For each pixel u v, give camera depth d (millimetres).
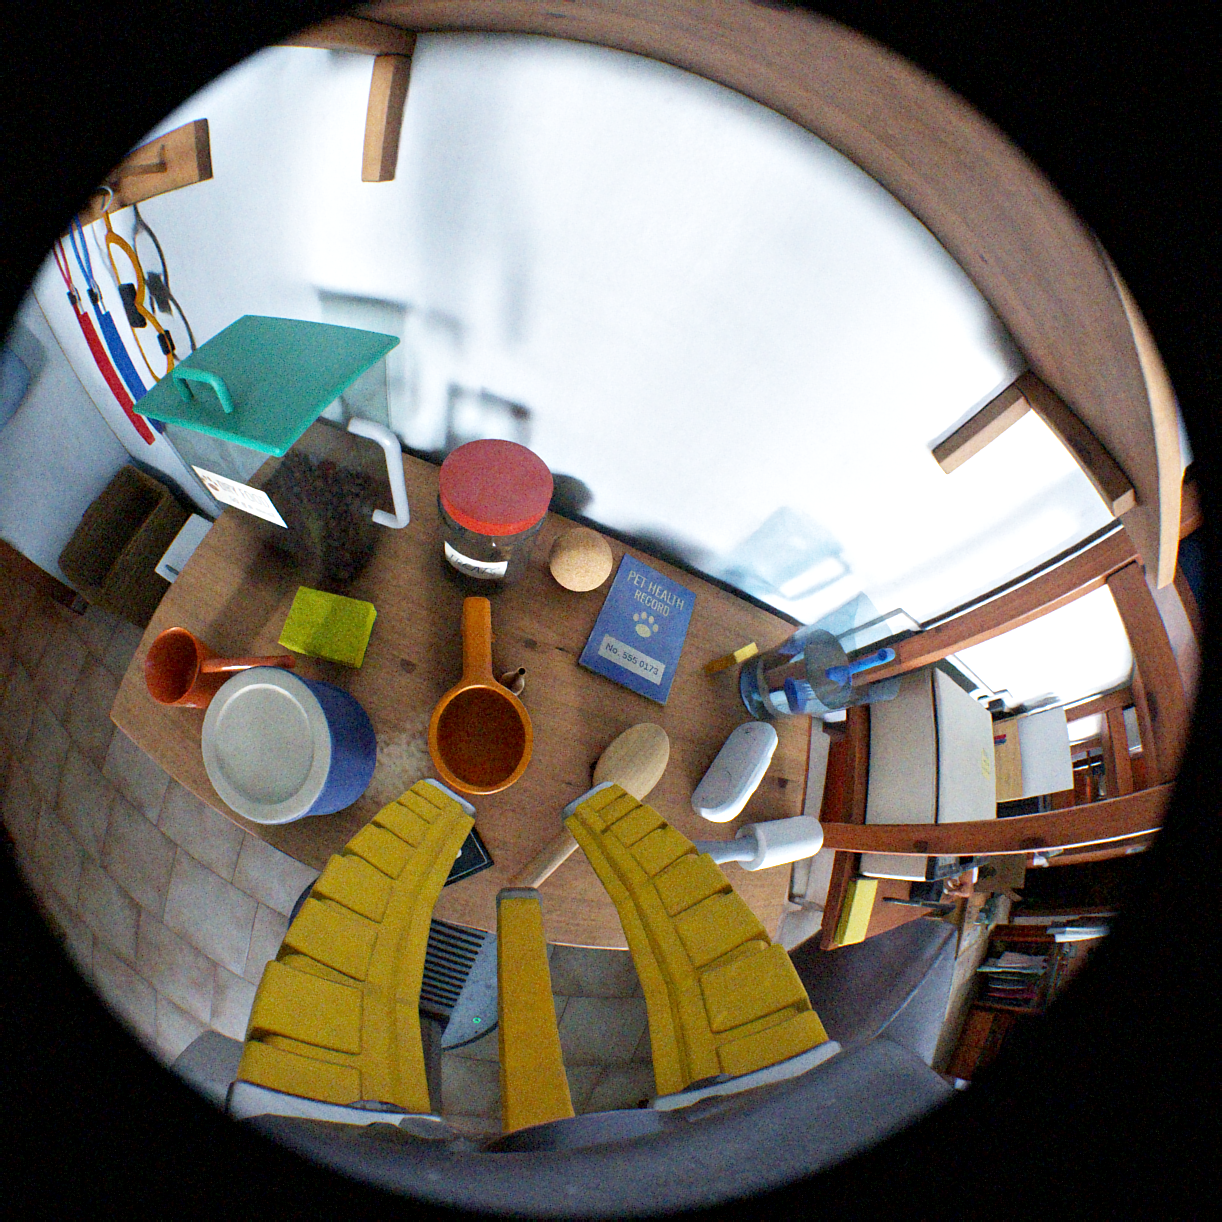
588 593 392
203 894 471
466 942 548
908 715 407
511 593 364
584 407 307
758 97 61
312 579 301
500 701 285
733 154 102
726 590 486
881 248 113
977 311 105
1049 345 60
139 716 177
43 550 348
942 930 414
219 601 255
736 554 418
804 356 203
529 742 248
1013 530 215
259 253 177
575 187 144
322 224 164
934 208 60
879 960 444
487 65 65
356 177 132
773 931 279
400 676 296
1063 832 97
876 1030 239
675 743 350
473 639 267
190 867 490
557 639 359
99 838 338
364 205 155
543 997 61
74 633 522
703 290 189
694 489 354
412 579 336
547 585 380
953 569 298
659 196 140
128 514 692
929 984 331
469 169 136
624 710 349
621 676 357
